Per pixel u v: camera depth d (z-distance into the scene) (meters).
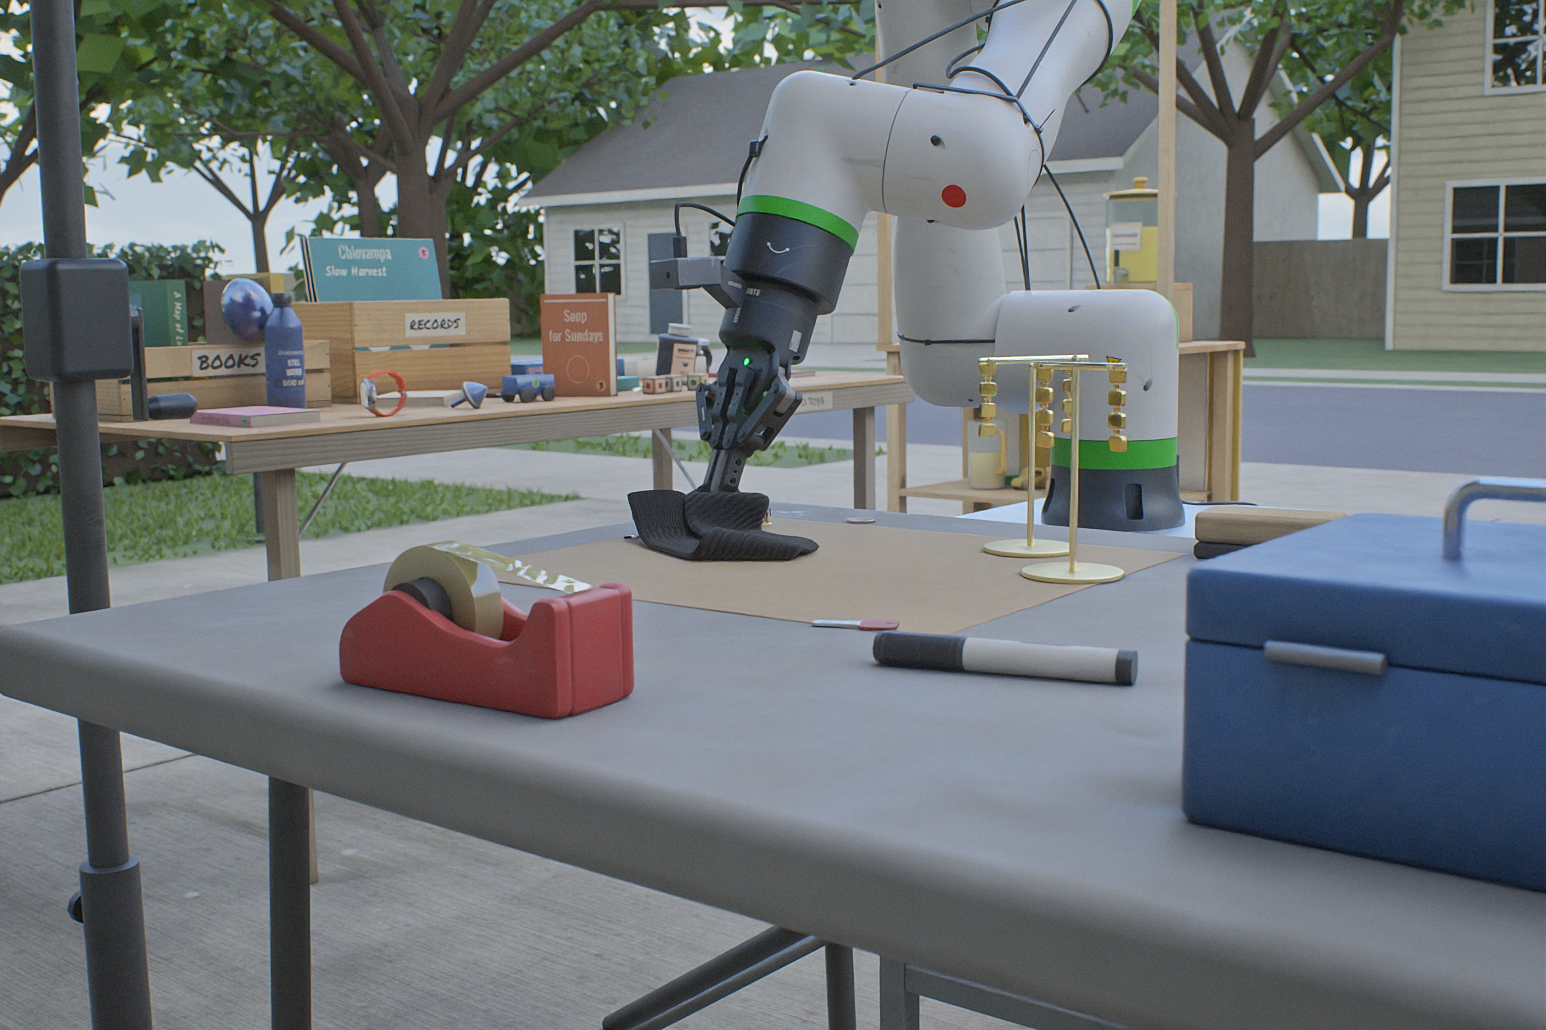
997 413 5.239
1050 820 0.606
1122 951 0.523
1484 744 0.527
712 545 1.195
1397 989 0.469
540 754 0.704
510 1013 2.166
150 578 5.647
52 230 1.592
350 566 5.843
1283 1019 0.491
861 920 0.589
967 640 0.842
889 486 4.964
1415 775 0.543
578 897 2.586
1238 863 0.556
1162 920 0.517
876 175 1.332
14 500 7.952
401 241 3.385
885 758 0.690
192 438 2.502
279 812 0.986
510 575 1.158
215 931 2.459
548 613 0.752
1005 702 0.781
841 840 0.597
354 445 2.611
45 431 2.962
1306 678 0.563
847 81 1.358
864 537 1.313
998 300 1.807
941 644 0.844
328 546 6.327
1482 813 0.530
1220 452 4.730
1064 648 0.821
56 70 1.574
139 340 1.671
